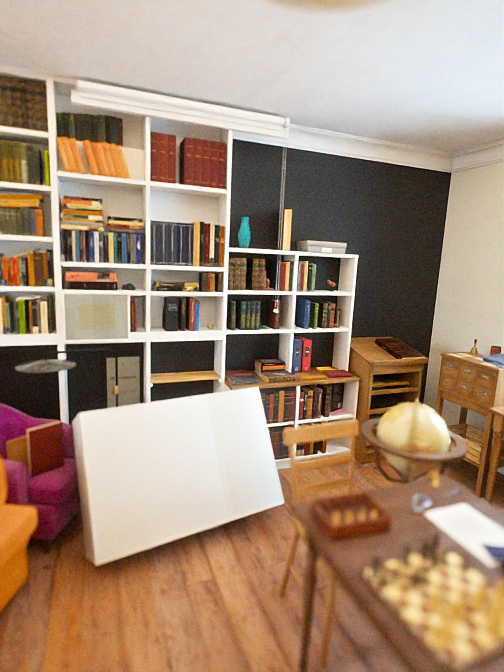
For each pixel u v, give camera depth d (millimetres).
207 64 2250
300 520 1540
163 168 2799
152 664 1719
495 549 1405
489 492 2912
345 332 3612
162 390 3298
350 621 1969
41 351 2930
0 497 1990
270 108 2851
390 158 3622
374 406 3550
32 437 2294
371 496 1595
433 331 4175
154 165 2776
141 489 2243
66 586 2102
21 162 2508
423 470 2069
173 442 2410
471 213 3723
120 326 2861
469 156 3659
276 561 2343
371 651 1820
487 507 1662
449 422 4011
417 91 2473
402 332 4059
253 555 2383
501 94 2463
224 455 2536
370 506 1594
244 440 2634
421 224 3905
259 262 3175
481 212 3627
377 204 3694
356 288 3776
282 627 1920
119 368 3132
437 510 1625
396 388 3597
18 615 1922
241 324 3211
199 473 2425
